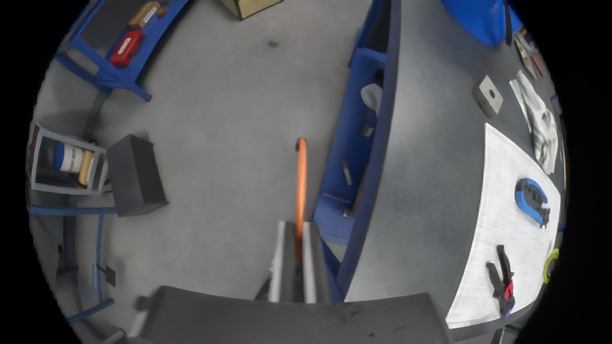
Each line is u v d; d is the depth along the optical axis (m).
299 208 0.108
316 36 1.217
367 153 0.933
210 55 1.190
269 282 1.009
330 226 0.896
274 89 1.167
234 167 1.115
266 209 1.096
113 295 0.997
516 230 0.246
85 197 1.069
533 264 0.238
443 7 0.299
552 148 0.220
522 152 0.263
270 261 1.067
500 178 0.255
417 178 0.255
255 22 1.225
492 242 0.244
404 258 0.243
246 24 1.223
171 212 1.081
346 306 0.054
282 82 1.173
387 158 0.257
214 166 1.114
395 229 0.247
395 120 0.262
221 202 1.094
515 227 0.247
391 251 0.244
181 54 1.192
